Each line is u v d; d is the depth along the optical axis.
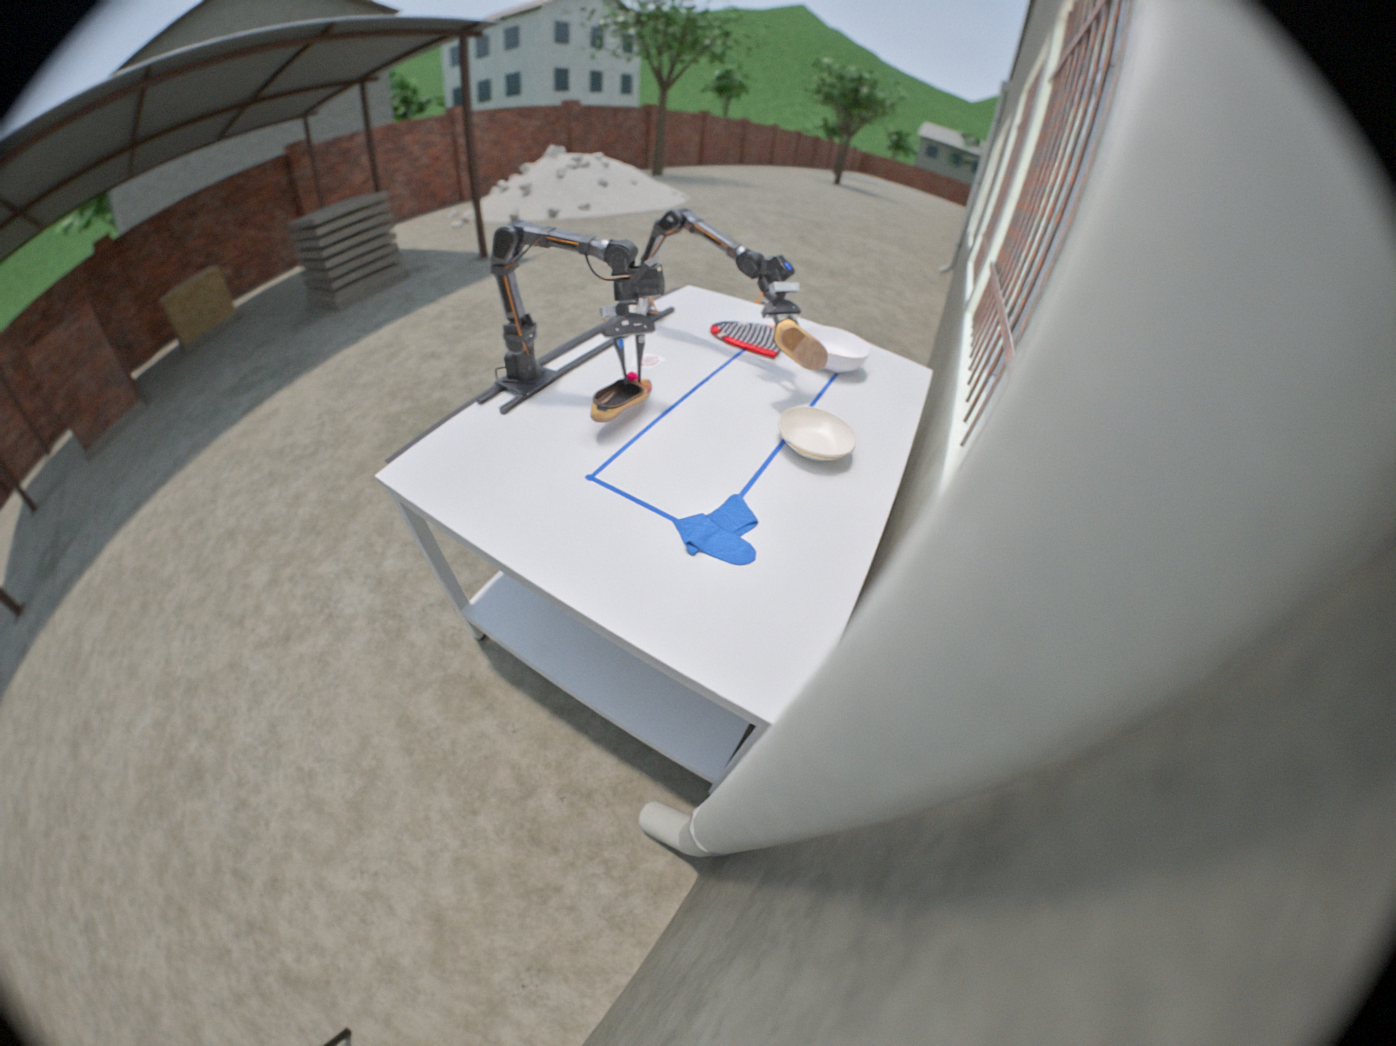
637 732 1.225
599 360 1.293
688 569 0.840
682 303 1.620
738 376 1.279
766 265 1.093
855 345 1.376
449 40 2.518
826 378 1.325
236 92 1.580
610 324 0.947
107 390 2.189
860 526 0.939
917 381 1.398
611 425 1.091
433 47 2.639
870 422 1.193
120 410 2.440
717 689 0.703
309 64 1.840
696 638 0.755
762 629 0.773
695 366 1.299
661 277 0.901
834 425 1.102
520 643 1.362
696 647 0.745
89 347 1.753
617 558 0.845
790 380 1.292
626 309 0.940
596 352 1.300
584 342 1.362
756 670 0.726
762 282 1.135
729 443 1.075
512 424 1.079
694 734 1.232
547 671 1.314
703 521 0.890
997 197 1.877
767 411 1.174
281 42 1.072
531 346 1.102
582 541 0.864
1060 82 0.531
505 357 1.112
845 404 1.238
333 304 3.646
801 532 0.915
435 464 0.978
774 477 1.011
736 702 0.691
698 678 0.712
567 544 0.857
